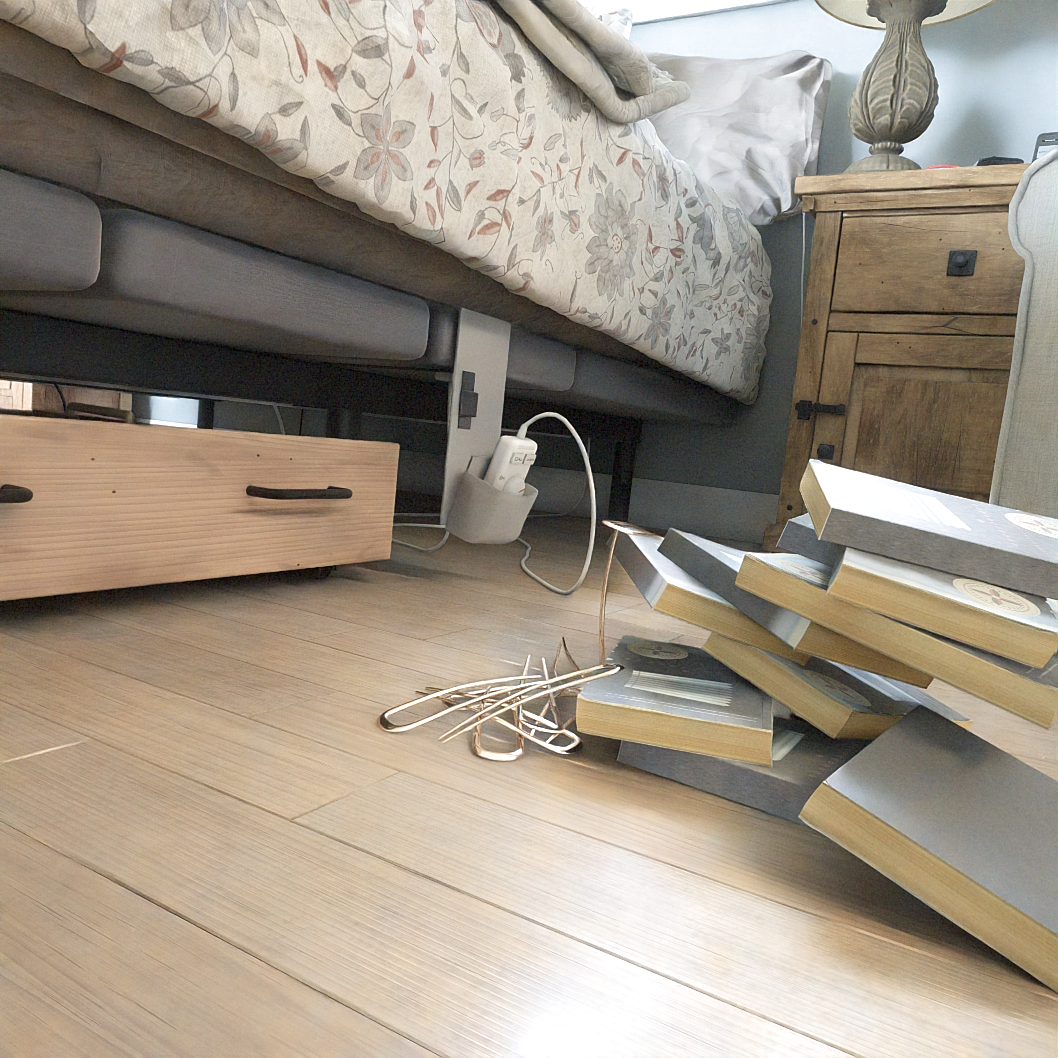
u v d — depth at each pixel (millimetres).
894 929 369
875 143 1663
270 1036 268
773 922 364
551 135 976
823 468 589
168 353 947
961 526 522
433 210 808
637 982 314
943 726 503
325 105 664
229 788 439
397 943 323
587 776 503
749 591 530
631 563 648
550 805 458
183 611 801
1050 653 449
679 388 1661
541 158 955
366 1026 277
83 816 395
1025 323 1013
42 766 443
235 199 726
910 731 478
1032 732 688
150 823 395
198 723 524
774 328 2010
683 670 599
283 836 395
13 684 560
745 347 1668
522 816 441
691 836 438
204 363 989
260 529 862
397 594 983
